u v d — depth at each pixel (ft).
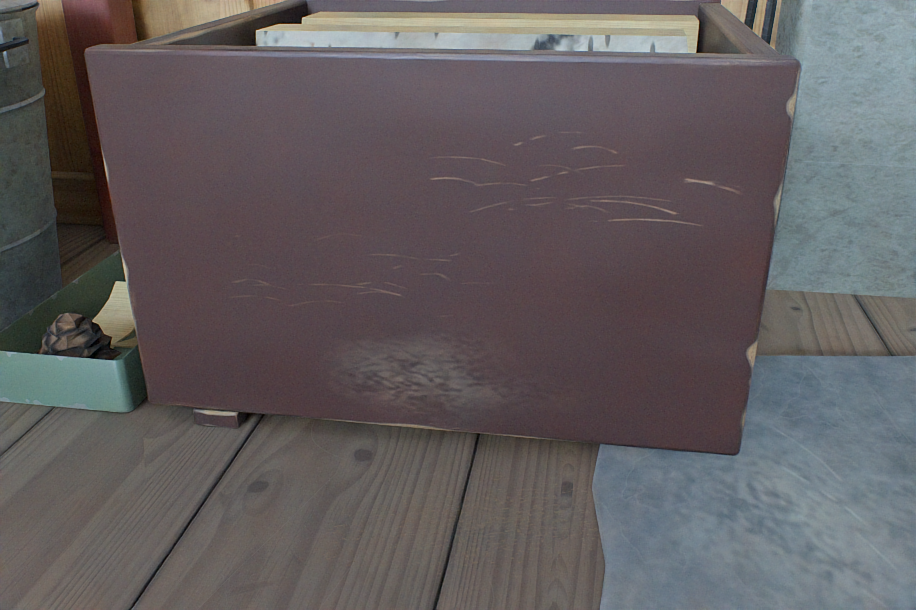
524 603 1.286
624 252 1.428
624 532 1.373
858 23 2.024
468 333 1.543
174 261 1.586
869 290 2.295
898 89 2.068
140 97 1.460
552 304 1.491
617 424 1.570
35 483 1.568
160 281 1.610
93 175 2.796
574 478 1.570
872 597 1.235
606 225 1.413
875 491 1.462
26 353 1.760
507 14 2.194
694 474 1.513
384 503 1.508
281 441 1.688
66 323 1.801
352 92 1.392
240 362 1.656
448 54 1.344
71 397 1.787
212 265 1.575
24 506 1.507
